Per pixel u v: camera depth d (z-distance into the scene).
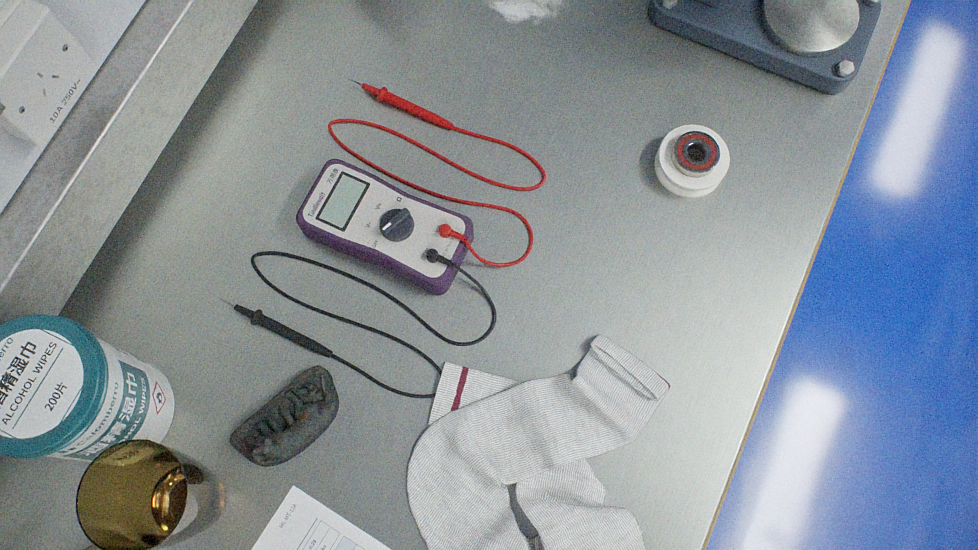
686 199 0.850
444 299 0.822
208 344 0.811
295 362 0.805
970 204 1.751
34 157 0.722
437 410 0.786
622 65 0.896
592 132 0.873
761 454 1.605
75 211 0.745
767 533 1.563
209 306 0.822
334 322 0.816
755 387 0.794
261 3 0.923
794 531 1.563
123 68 0.756
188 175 0.863
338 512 0.764
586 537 0.739
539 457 0.765
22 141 0.700
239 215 0.850
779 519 1.570
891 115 1.812
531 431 0.770
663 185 0.854
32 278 0.728
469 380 0.795
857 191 1.761
